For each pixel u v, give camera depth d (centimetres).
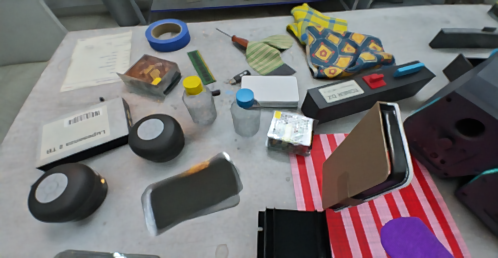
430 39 52.1
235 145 34.9
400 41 51.6
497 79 21.8
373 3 190.8
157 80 38.7
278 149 34.5
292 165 32.6
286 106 39.3
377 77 34.0
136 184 31.1
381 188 17.3
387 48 50.0
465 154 26.1
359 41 49.1
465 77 26.0
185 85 30.0
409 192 30.3
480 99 22.1
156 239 27.0
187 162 33.1
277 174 32.0
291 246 23.9
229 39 52.2
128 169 32.4
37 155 30.9
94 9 198.2
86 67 45.8
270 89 39.5
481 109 22.0
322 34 46.6
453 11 60.2
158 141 29.2
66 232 27.4
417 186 30.8
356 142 21.2
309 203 29.4
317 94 33.8
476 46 50.8
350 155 22.1
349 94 33.8
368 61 42.6
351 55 44.8
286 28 53.3
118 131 33.4
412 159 33.3
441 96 25.9
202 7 178.9
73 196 25.1
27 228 27.6
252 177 31.7
